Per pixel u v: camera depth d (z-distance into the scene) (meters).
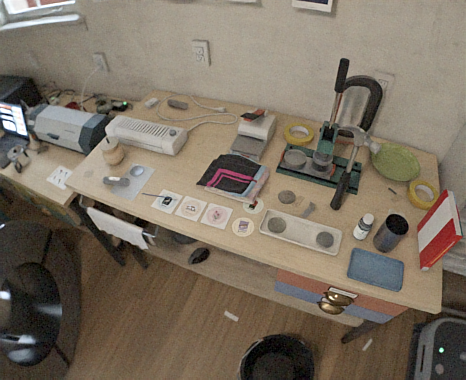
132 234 1.013
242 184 0.983
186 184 1.016
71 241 1.885
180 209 0.948
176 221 0.921
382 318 0.859
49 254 1.322
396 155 1.065
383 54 0.882
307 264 0.811
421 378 1.065
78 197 1.299
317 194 0.966
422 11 0.712
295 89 1.146
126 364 1.383
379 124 1.102
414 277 0.758
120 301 1.617
